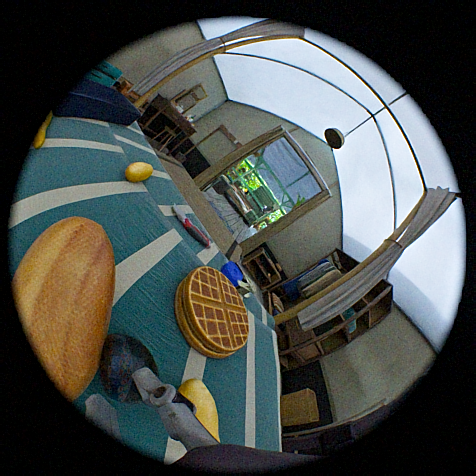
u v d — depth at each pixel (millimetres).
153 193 303
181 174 911
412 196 559
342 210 2208
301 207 2191
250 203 5789
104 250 75
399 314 718
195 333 165
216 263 408
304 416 396
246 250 2426
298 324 1361
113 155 198
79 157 102
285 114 1777
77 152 96
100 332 50
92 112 96
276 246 2658
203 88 1251
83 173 114
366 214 1520
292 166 3921
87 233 61
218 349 168
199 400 78
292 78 805
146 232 222
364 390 390
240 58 657
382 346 642
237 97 1756
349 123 1051
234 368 200
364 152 1132
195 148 2336
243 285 399
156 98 1006
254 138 2011
